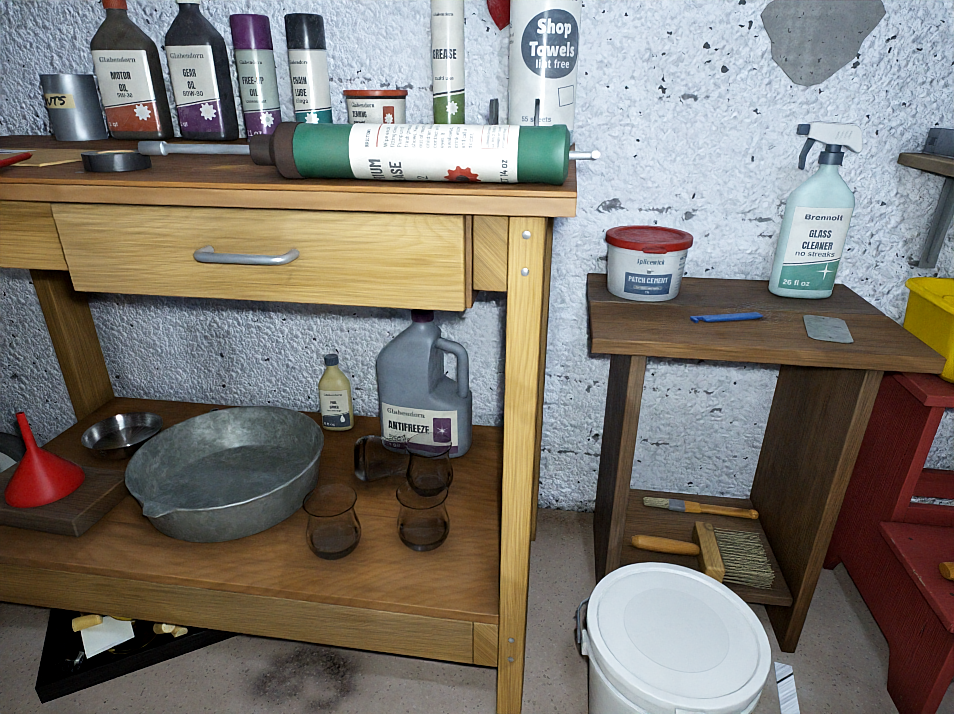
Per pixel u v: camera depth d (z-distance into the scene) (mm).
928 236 1063
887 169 1037
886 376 1066
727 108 1032
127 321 1398
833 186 946
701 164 1080
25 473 1015
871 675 1031
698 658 790
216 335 1378
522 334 667
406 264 631
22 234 709
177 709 973
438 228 610
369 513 1055
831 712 970
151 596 946
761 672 768
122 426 1291
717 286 1082
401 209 598
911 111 995
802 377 1055
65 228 674
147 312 1380
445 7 940
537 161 576
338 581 910
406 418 1183
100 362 1399
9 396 1549
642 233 1038
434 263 626
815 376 1003
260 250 649
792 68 991
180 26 1011
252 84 1018
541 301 654
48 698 983
